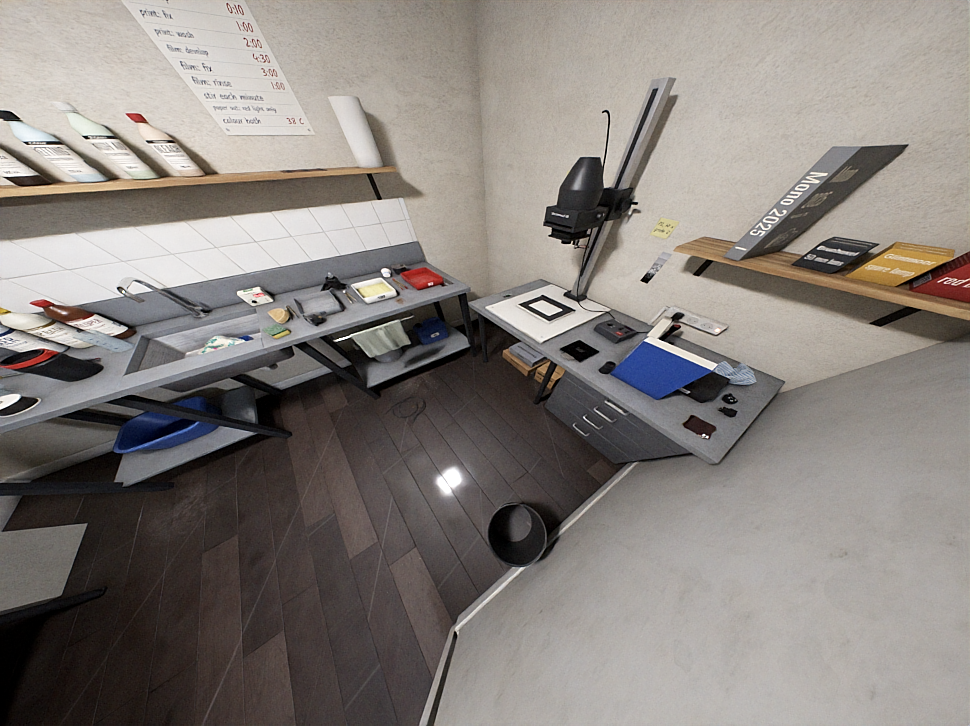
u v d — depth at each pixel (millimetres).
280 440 1461
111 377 815
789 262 620
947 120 434
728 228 740
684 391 824
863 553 304
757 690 256
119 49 622
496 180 1326
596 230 966
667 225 854
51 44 578
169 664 835
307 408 1636
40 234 763
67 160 645
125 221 831
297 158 935
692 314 954
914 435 405
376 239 1321
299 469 1330
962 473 314
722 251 686
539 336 1063
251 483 1278
